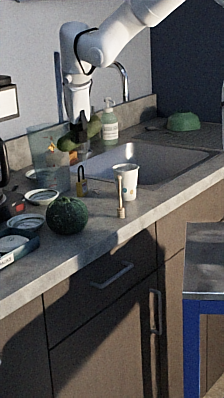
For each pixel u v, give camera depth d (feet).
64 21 6.542
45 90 6.472
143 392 5.393
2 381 3.784
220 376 7.452
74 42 4.320
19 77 6.118
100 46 4.229
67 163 6.227
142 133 7.351
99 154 6.559
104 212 4.877
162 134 7.246
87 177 5.788
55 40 6.473
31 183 5.723
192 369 3.887
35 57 6.262
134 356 5.146
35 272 3.905
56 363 4.228
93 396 4.705
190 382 3.925
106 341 4.731
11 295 3.641
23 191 5.506
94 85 7.167
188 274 3.921
